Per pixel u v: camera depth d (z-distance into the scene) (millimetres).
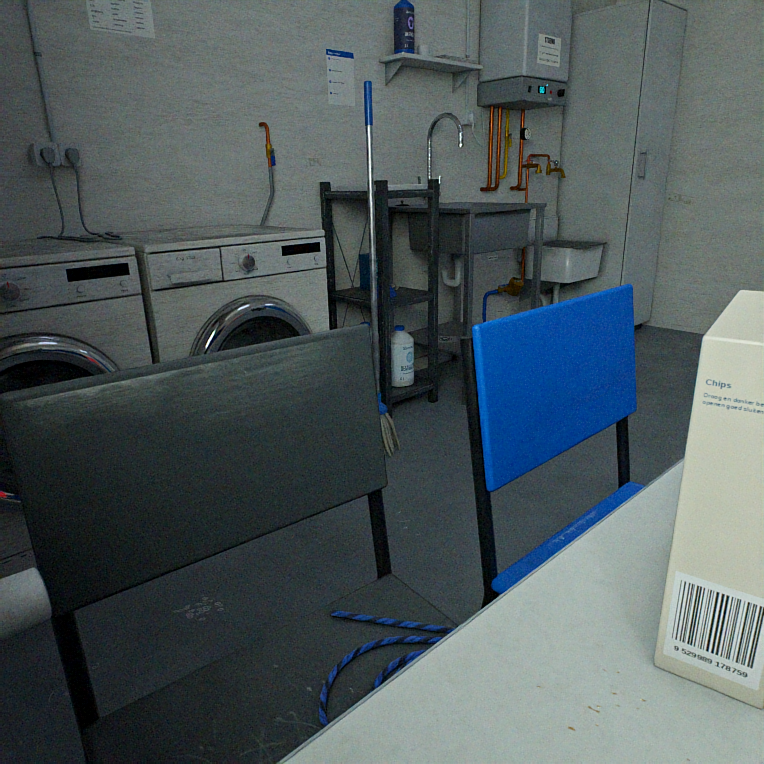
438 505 1913
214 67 2178
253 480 696
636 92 3328
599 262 3662
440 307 3306
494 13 2942
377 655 707
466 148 3167
